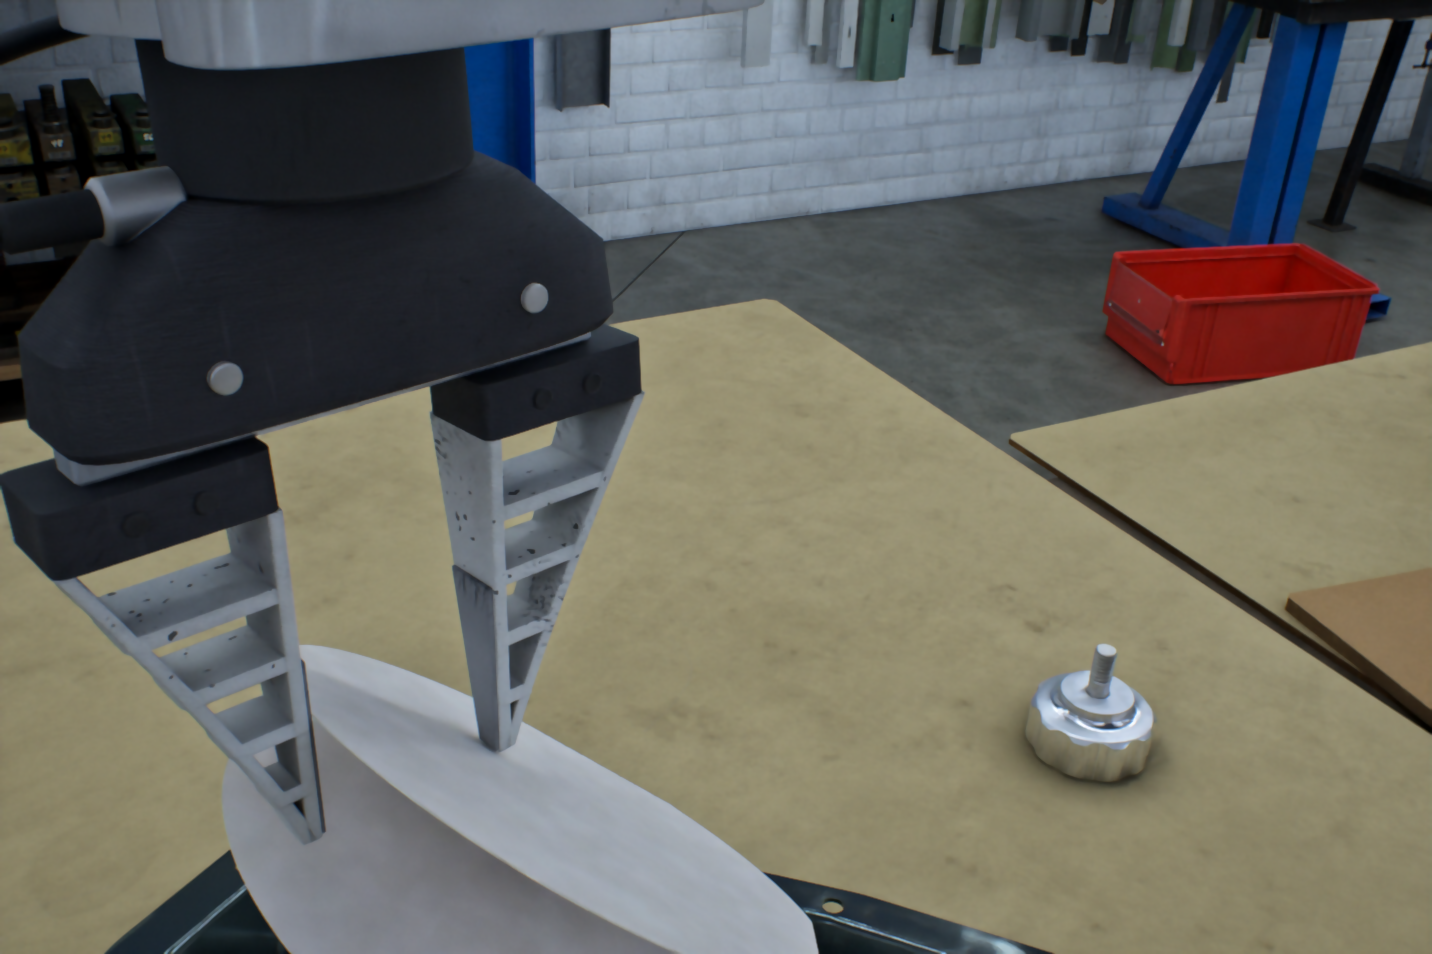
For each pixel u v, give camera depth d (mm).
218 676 263
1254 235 3716
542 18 187
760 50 3640
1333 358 3234
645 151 3752
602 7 193
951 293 3590
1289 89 3535
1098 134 4486
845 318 3408
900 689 659
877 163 4124
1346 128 5031
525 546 308
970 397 3045
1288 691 672
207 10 165
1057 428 1375
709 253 3765
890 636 697
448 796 278
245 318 233
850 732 630
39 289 2962
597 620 697
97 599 238
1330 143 5027
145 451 230
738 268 3675
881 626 704
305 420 260
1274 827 588
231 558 272
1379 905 552
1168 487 1279
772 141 3925
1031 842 573
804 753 616
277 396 240
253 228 229
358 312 246
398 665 657
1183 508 1246
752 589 728
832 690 656
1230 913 544
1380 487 1299
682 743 618
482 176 255
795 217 4068
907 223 4069
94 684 634
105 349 223
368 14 171
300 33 167
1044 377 3157
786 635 693
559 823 298
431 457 837
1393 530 1229
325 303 241
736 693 651
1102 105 4440
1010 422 2946
